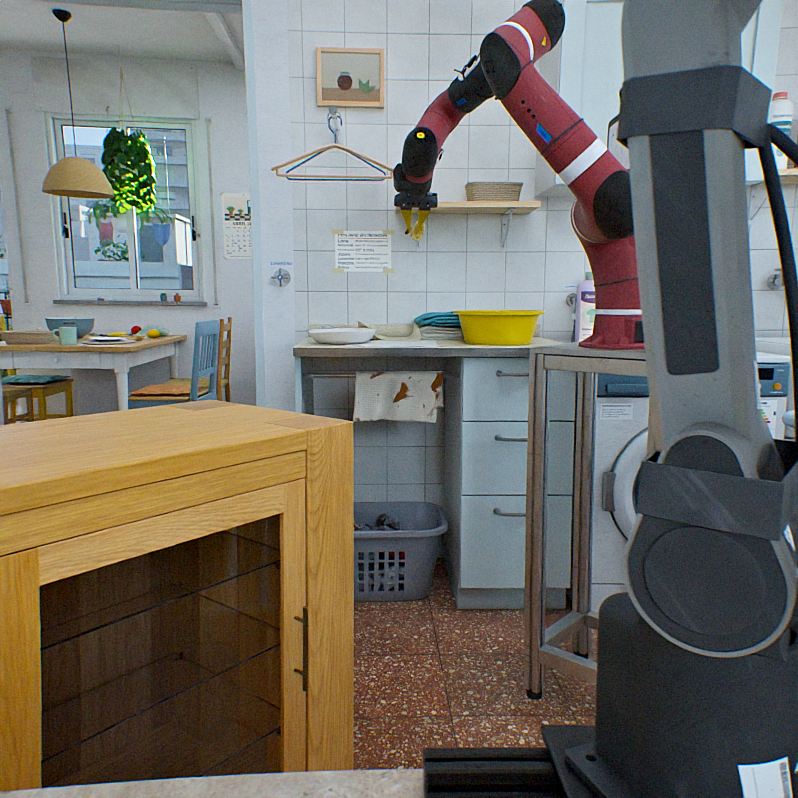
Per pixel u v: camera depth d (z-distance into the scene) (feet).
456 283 9.183
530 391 6.066
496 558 7.827
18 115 16.421
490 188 8.530
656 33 1.017
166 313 17.061
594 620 6.897
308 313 9.157
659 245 1.040
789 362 7.715
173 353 16.656
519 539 7.811
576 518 6.897
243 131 16.622
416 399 7.792
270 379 9.244
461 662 6.953
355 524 8.602
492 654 7.109
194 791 1.339
